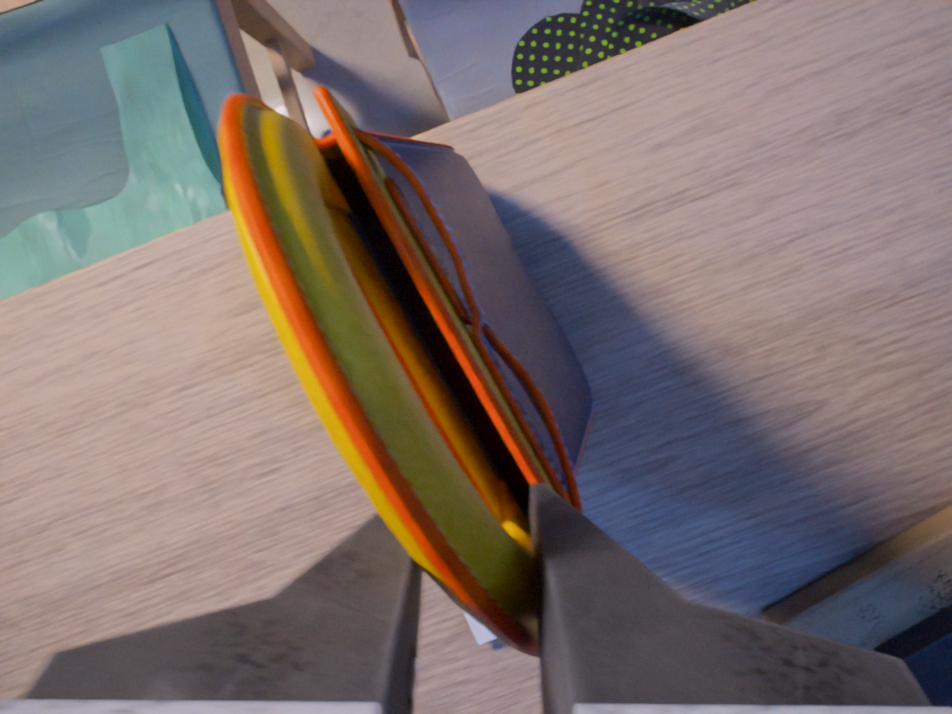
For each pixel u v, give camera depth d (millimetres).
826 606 319
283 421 330
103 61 587
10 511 335
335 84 1031
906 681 77
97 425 330
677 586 337
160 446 331
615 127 315
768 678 77
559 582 96
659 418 329
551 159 317
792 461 330
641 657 80
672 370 326
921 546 316
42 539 336
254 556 337
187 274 323
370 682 76
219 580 338
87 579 338
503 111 315
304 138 131
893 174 317
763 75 312
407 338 168
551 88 314
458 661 341
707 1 559
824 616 319
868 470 331
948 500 332
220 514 334
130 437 331
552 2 579
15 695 344
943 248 320
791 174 317
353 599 91
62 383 328
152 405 329
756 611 338
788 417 328
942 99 313
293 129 127
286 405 329
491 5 581
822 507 332
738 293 322
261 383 328
